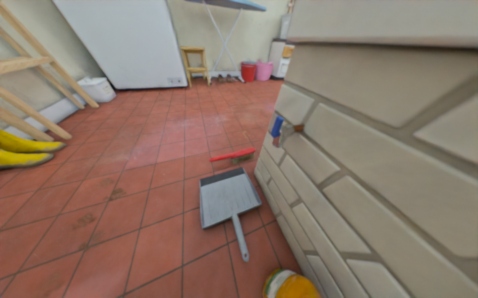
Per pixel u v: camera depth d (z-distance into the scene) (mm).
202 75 1907
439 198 102
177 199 470
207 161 624
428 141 101
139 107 1032
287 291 218
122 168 562
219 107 1127
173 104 1117
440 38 81
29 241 354
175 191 494
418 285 124
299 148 249
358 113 145
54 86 831
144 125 835
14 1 720
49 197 448
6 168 521
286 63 1871
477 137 83
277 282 266
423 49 96
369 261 167
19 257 328
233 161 610
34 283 297
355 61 136
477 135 82
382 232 144
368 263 166
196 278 319
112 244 360
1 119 529
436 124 96
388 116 121
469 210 91
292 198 310
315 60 180
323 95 180
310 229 266
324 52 166
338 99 161
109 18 916
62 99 861
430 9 82
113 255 342
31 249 341
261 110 1132
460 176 91
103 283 303
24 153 574
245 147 724
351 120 152
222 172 578
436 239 108
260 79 2005
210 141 747
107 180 512
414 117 107
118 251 349
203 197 478
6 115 529
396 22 96
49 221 393
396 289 142
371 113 132
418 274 122
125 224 399
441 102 94
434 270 112
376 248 153
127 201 453
